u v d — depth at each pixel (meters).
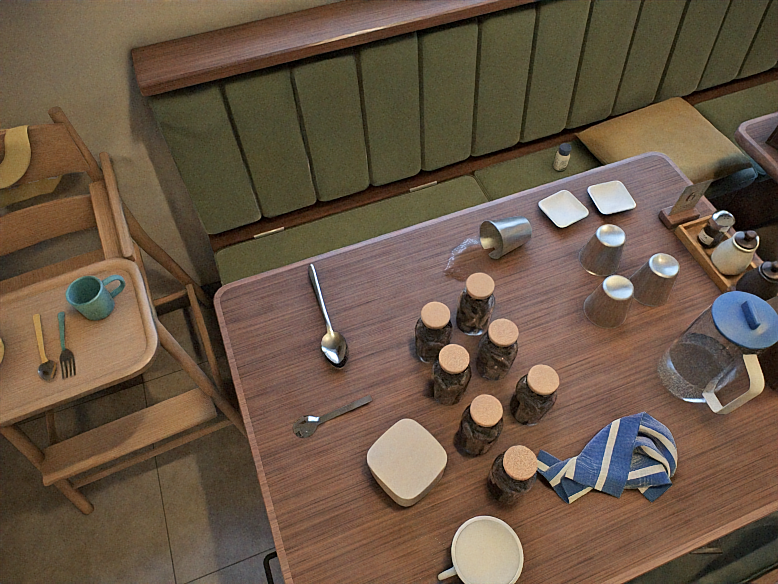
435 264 1.086
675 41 1.546
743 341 0.776
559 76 1.473
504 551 0.800
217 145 1.259
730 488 0.862
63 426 1.675
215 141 1.250
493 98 1.445
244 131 1.264
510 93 1.454
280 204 1.446
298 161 1.371
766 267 0.972
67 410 1.701
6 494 1.573
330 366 0.975
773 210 1.904
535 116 1.541
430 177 1.599
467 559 0.801
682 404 0.933
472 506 0.851
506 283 1.062
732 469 0.877
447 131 1.470
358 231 1.487
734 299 0.809
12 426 1.203
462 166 1.621
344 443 0.904
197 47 1.150
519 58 1.389
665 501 0.853
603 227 1.032
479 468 0.881
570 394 0.944
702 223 1.120
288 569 0.808
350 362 0.979
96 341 1.004
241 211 1.417
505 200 1.170
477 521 0.792
